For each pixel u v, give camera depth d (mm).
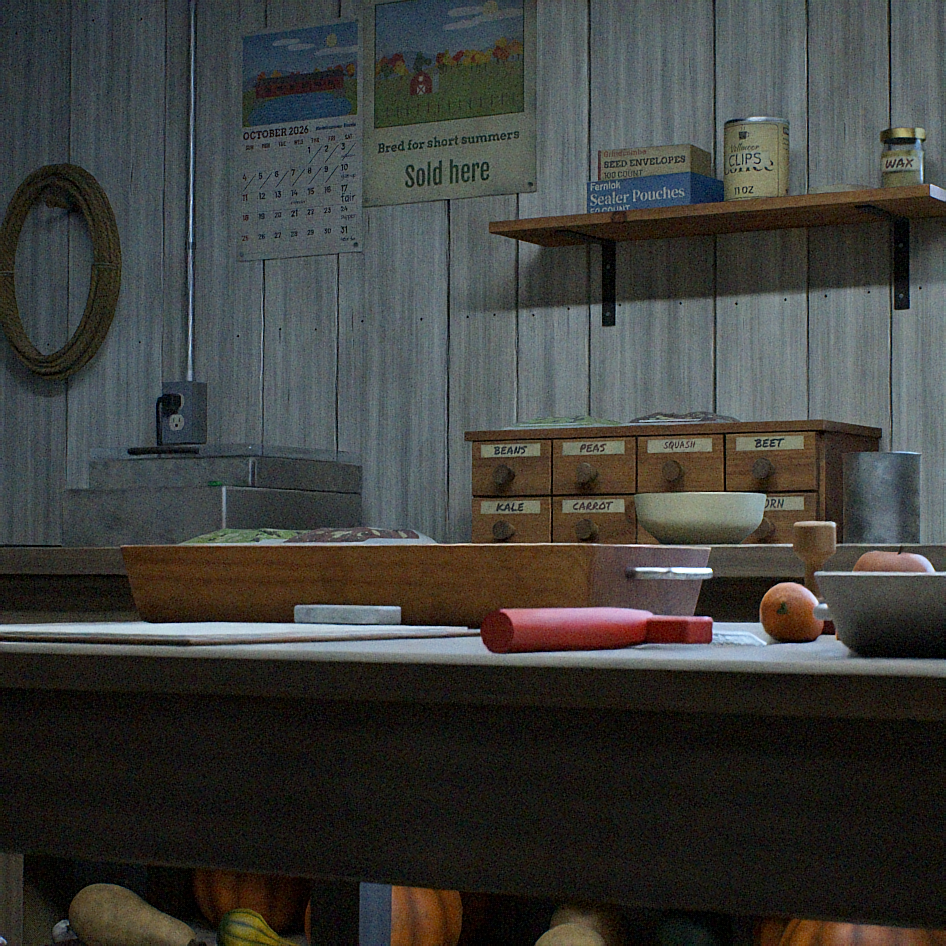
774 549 3051
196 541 3597
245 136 4394
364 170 4254
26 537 4636
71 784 1347
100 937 3802
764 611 1343
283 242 4340
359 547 1691
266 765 1277
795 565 3035
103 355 4553
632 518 3668
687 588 1778
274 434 4338
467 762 1212
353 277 4261
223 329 4407
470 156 4140
